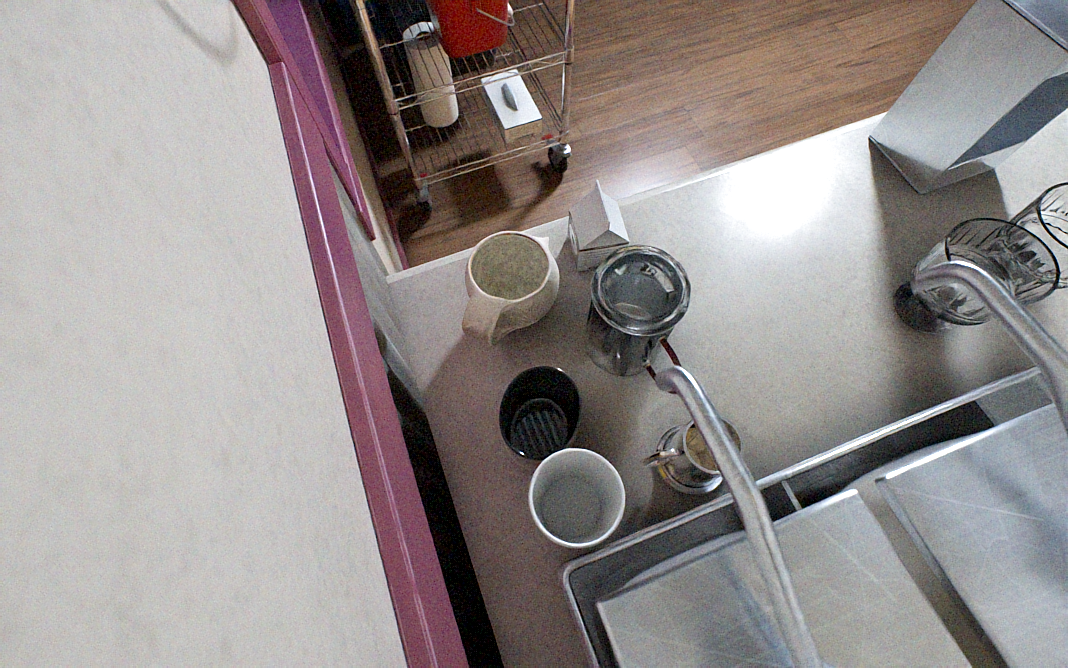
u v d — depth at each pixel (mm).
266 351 272
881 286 576
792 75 1992
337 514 291
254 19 511
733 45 2071
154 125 234
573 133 1896
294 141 496
